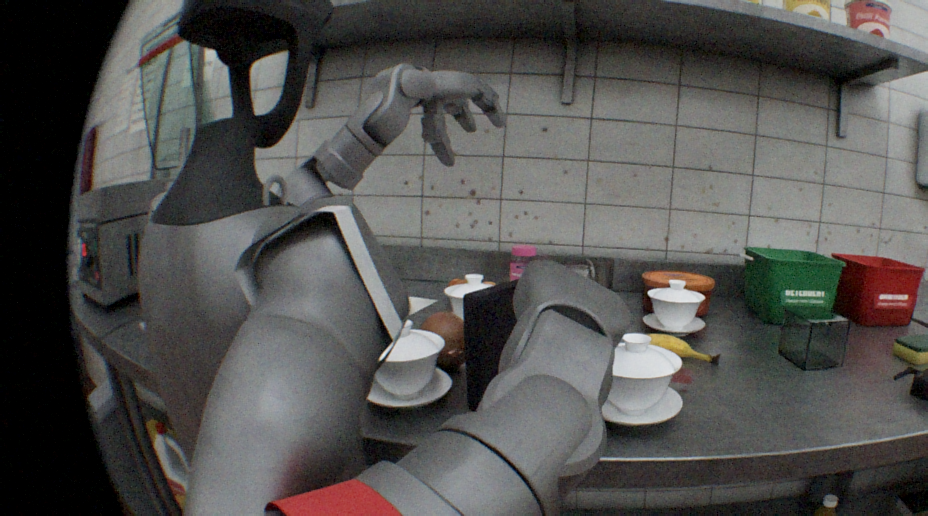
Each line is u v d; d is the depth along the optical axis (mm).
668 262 1062
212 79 796
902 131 1108
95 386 735
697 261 1086
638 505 1199
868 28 846
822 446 427
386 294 199
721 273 1084
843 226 1130
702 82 1018
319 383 126
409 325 440
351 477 264
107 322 318
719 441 435
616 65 986
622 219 1051
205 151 180
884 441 436
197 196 168
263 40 212
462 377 523
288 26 206
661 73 1002
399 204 971
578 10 775
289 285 145
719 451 416
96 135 590
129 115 691
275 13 185
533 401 168
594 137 1009
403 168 957
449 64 930
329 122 904
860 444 432
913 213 1155
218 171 186
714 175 1062
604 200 1038
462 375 529
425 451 133
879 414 495
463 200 992
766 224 1100
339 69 883
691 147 1043
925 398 528
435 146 547
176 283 155
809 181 1096
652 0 714
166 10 648
